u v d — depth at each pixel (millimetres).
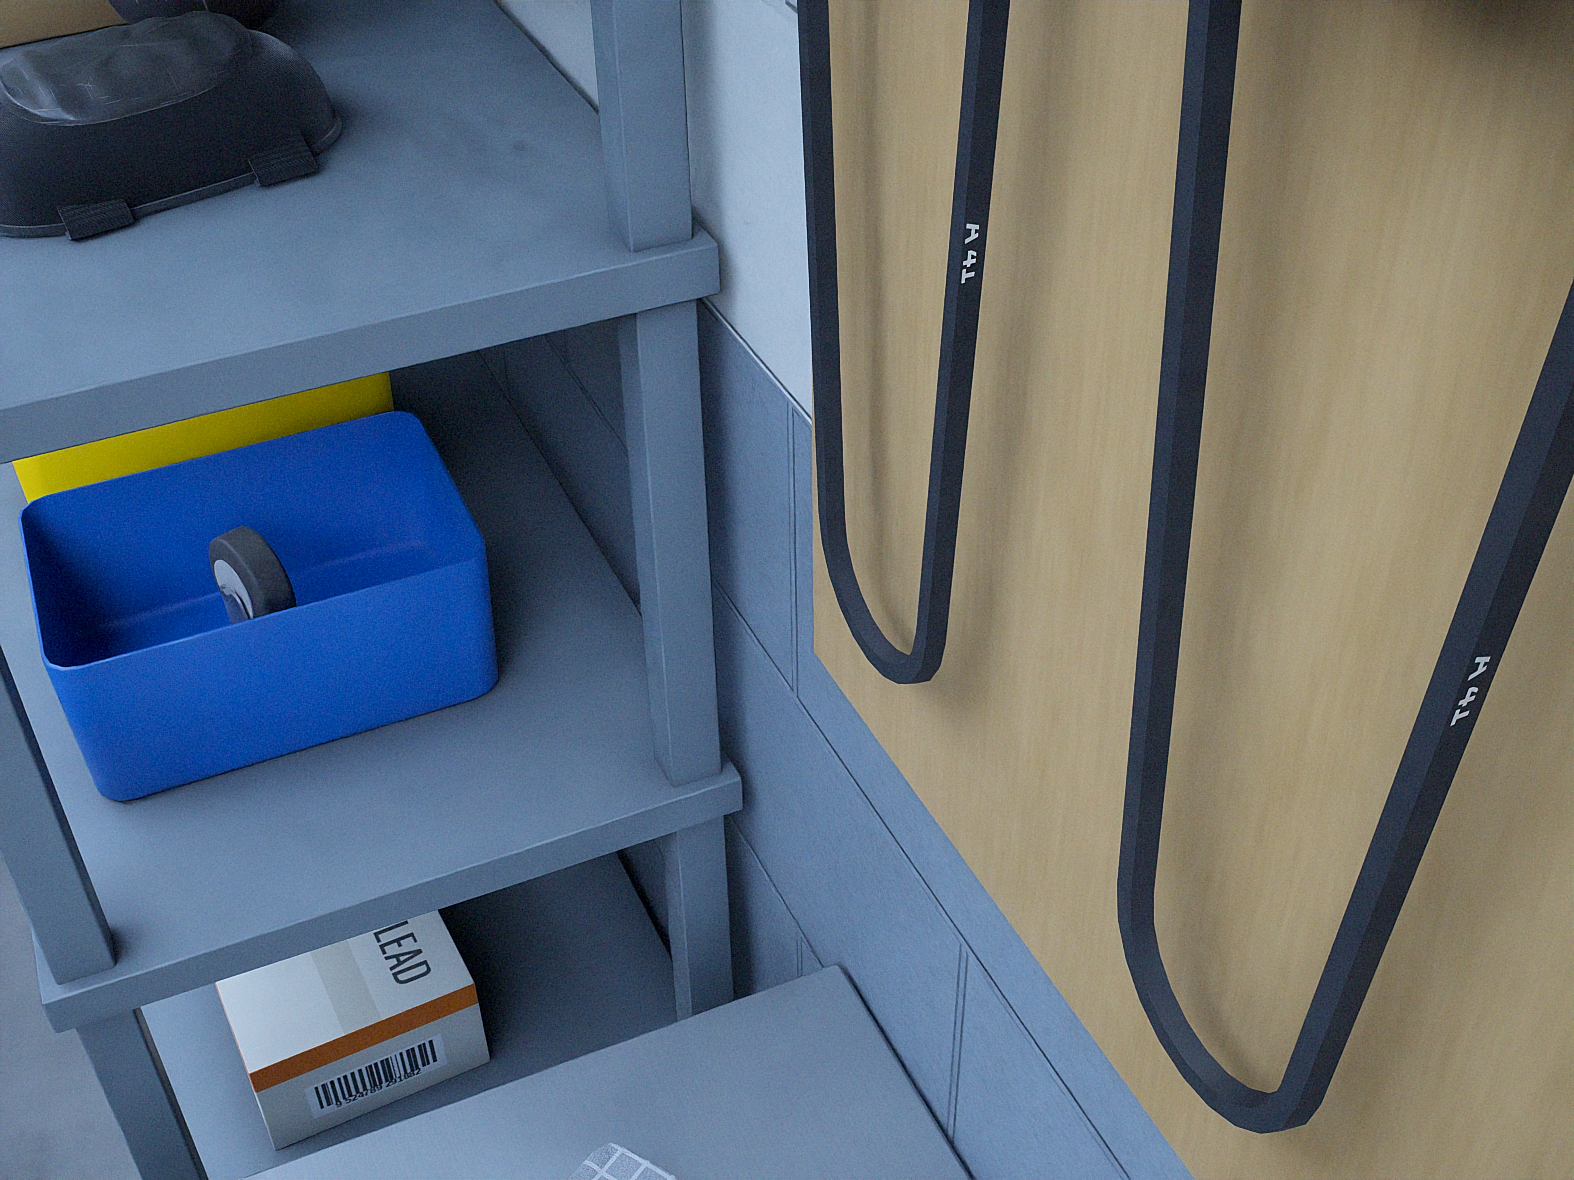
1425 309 422
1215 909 597
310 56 1112
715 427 1021
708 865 1183
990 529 681
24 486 1256
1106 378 570
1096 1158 792
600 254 890
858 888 1007
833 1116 977
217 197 953
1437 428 430
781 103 799
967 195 565
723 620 1114
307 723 1144
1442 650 408
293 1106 1338
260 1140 1365
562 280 872
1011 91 576
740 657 1101
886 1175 947
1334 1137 564
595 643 1241
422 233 913
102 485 1200
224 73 944
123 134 917
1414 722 469
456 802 1120
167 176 935
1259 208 472
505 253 893
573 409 1335
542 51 1147
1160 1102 677
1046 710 678
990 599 698
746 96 837
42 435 804
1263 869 561
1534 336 392
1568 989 439
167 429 1266
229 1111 1386
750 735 1128
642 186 872
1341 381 459
